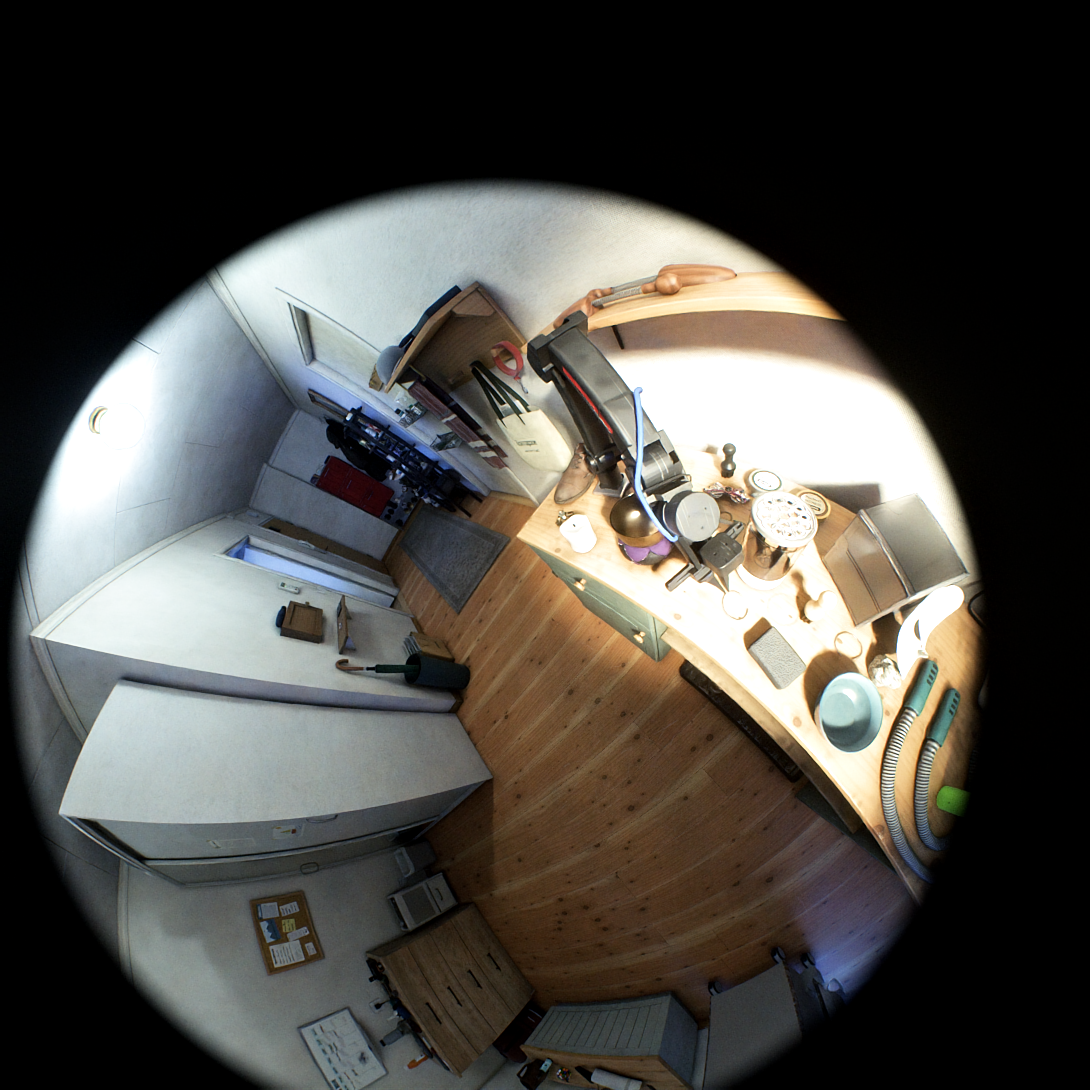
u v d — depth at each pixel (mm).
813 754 184
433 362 487
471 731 1680
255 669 799
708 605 342
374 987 659
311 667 1070
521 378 461
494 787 1462
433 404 640
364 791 881
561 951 868
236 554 1564
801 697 214
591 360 148
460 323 283
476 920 1211
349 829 991
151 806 229
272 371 655
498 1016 594
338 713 1112
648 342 178
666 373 224
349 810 767
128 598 359
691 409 268
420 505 3286
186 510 751
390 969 667
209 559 933
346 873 1288
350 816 887
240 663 752
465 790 1507
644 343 185
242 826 504
